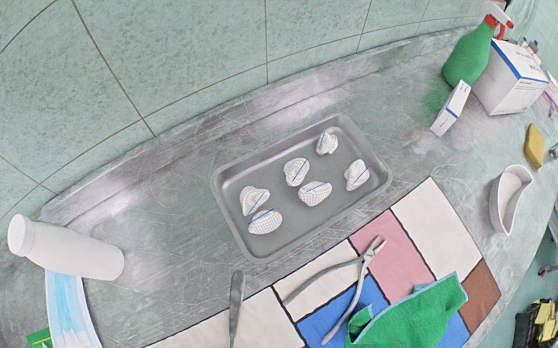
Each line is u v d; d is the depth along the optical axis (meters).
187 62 0.273
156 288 0.306
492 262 0.312
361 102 0.443
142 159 0.340
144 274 0.313
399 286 0.307
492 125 0.436
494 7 0.275
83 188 0.307
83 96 0.221
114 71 0.224
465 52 0.396
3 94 0.137
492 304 0.281
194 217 0.350
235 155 0.393
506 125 0.440
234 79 0.340
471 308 0.283
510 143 0.417
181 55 0.260
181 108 0.330
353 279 0.314
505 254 0.315
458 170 0.385
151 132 0.334
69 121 0.232
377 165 0.366
